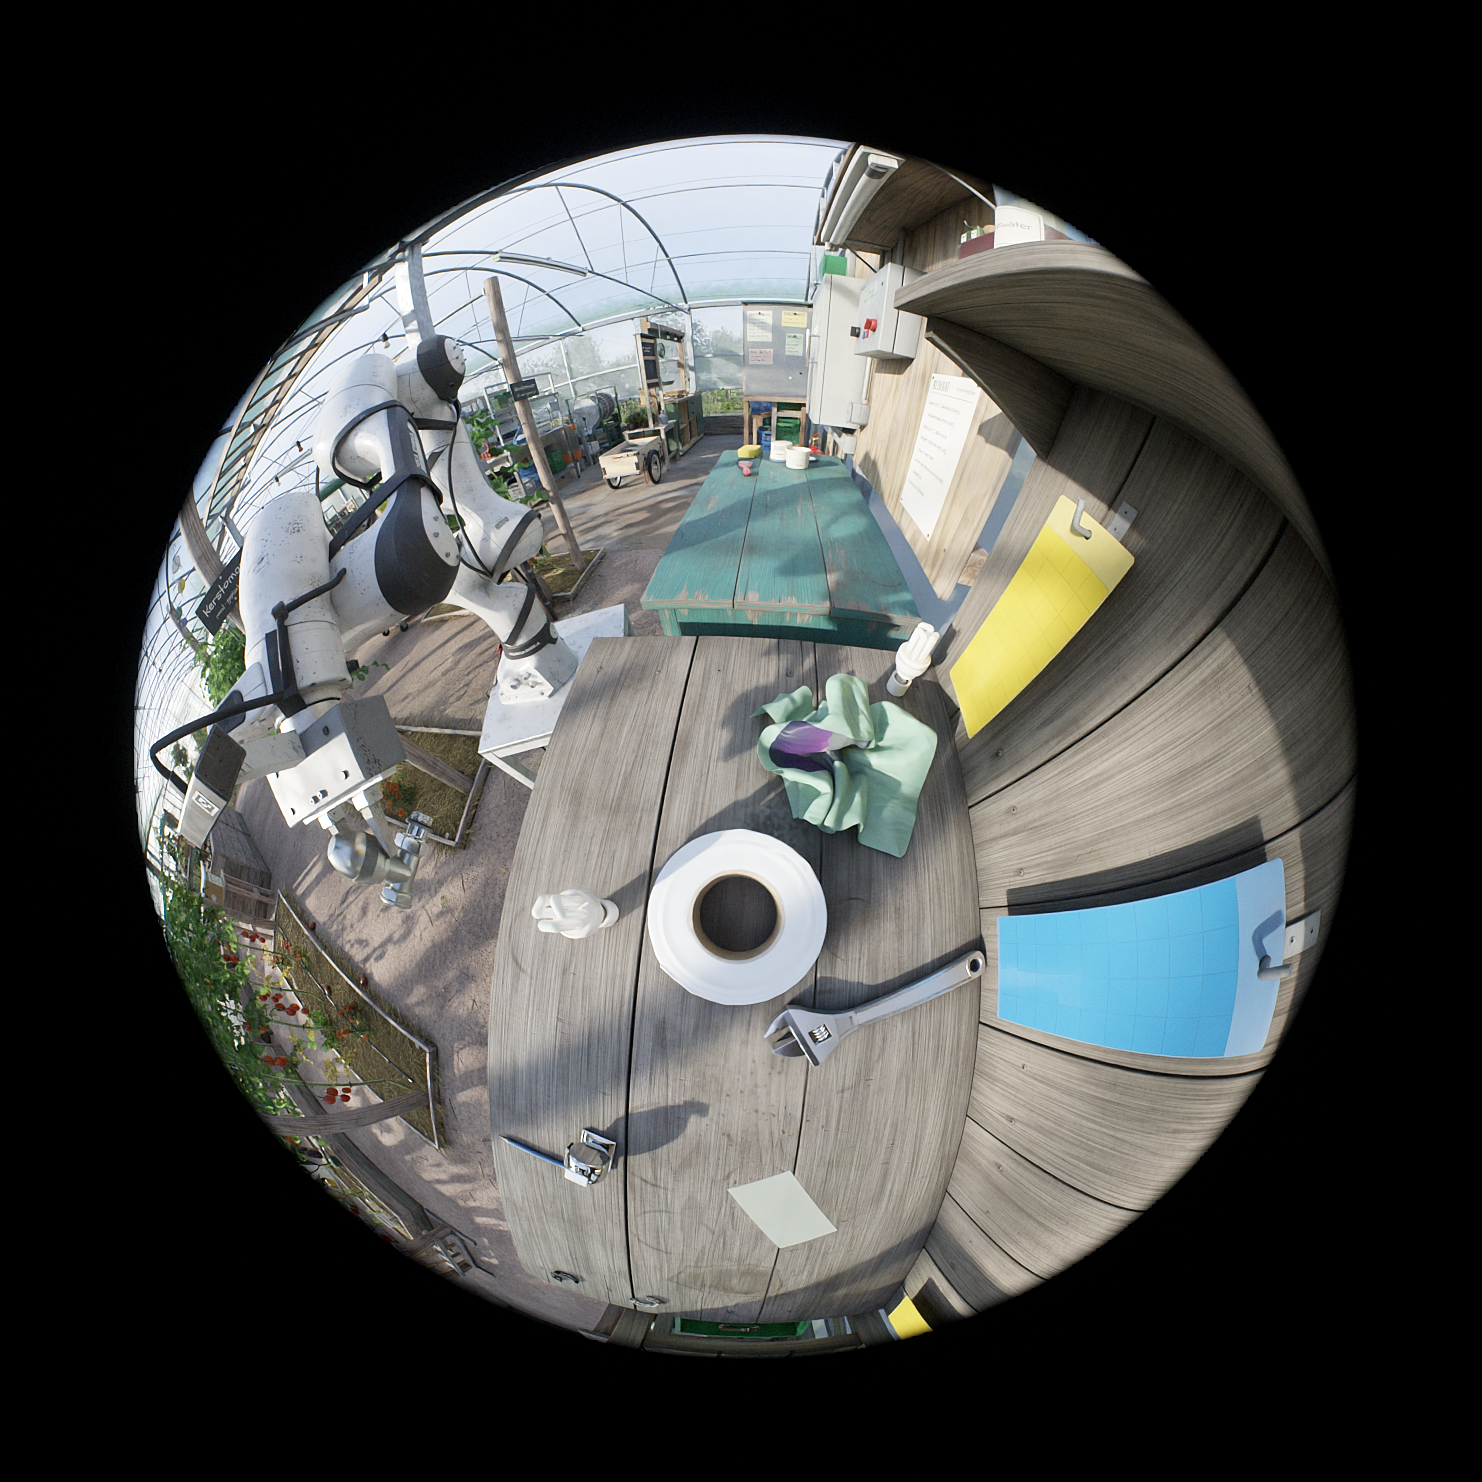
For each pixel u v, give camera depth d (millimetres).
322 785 104
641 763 377
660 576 559
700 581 546
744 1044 234
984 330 76
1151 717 114
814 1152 167
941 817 339
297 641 78
